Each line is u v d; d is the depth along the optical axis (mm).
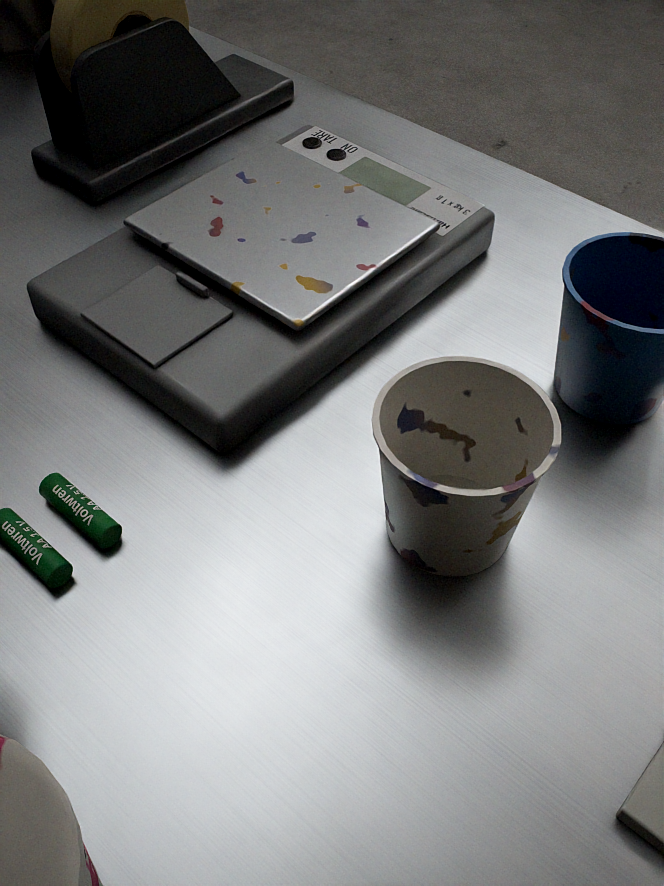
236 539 430
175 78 626
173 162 654
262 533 433
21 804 265
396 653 390
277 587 412
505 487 353
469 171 648
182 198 550
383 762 358
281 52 2512
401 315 536
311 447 470
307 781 353
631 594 411
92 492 449
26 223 603
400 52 2516
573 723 369
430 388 410
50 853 256
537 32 2611
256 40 2562
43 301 509
